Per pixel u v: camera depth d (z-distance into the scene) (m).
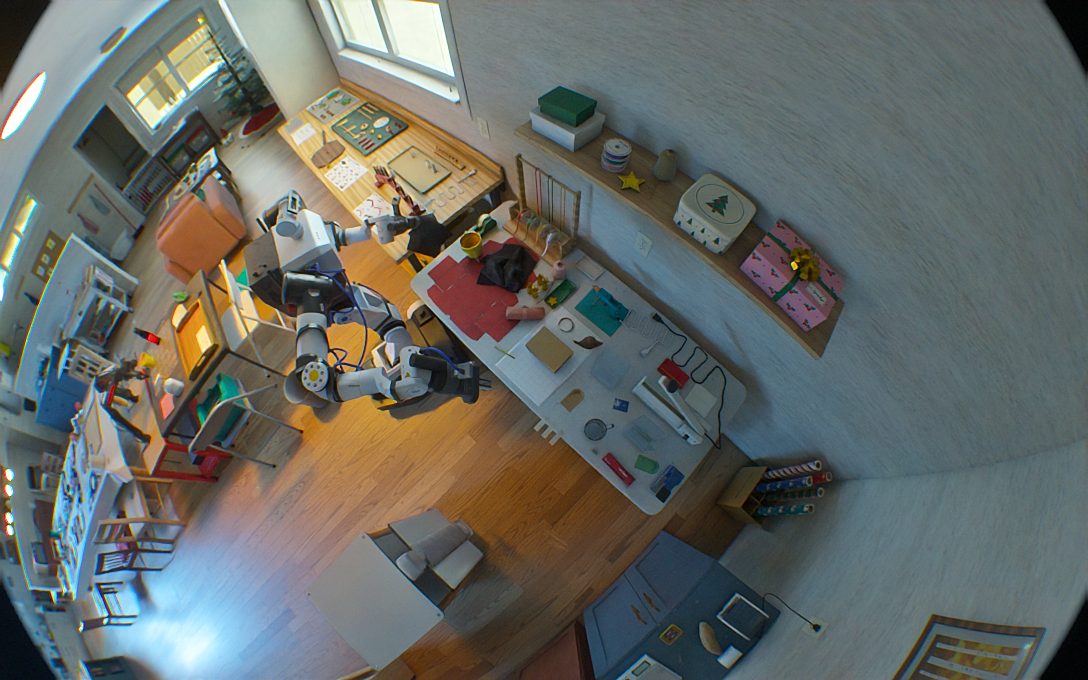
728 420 1.332
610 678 0.930
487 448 2.028
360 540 1.068
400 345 1.717
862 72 0.367
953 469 0.648
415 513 1.888
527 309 1.478
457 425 2.077
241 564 1.673
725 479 1.917
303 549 1.767
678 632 0.987
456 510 1.898
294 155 3.089
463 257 1.621
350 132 1.936
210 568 1.618
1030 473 0.284
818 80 0.454
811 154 0.593
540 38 0.869
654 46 0.668
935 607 0.378
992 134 0.202
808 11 0.354
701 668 0.917
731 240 0.767
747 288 0.797
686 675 0.911
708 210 0.784
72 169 1.367
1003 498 0.358
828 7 0.317
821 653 0.637
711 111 0.712
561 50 0.864
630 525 1.851
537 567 1.777
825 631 0.708
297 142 1.982
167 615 1.324
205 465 1.793
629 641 1.030
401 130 1.893
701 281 1.241
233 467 1.940
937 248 0.452
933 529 0.592
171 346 1.524
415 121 1.897
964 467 0.597
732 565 1.587
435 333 2.081
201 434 1.286
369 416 2.097
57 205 1.334
